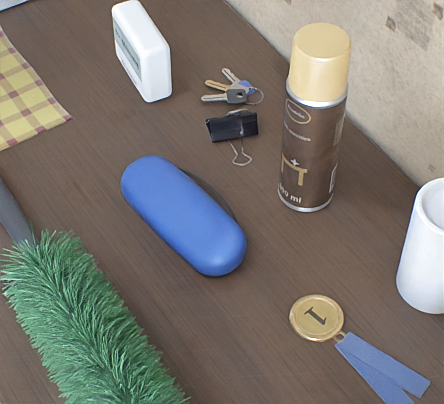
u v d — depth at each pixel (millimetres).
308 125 872
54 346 808
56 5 1171
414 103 956
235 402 830
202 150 1019
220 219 908
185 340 869
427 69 914
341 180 994
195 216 910
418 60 920
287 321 883
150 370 758
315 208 964
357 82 1028
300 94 852
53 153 1014
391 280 914
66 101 1065
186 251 900
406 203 975
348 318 886
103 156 1012
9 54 1110
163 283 909
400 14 912
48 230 948
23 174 995
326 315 884
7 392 834
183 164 1006
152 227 933
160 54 1014
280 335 873
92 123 1043
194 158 1012
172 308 891
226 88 1074
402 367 849
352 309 892
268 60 1111
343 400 832
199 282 910
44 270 853
